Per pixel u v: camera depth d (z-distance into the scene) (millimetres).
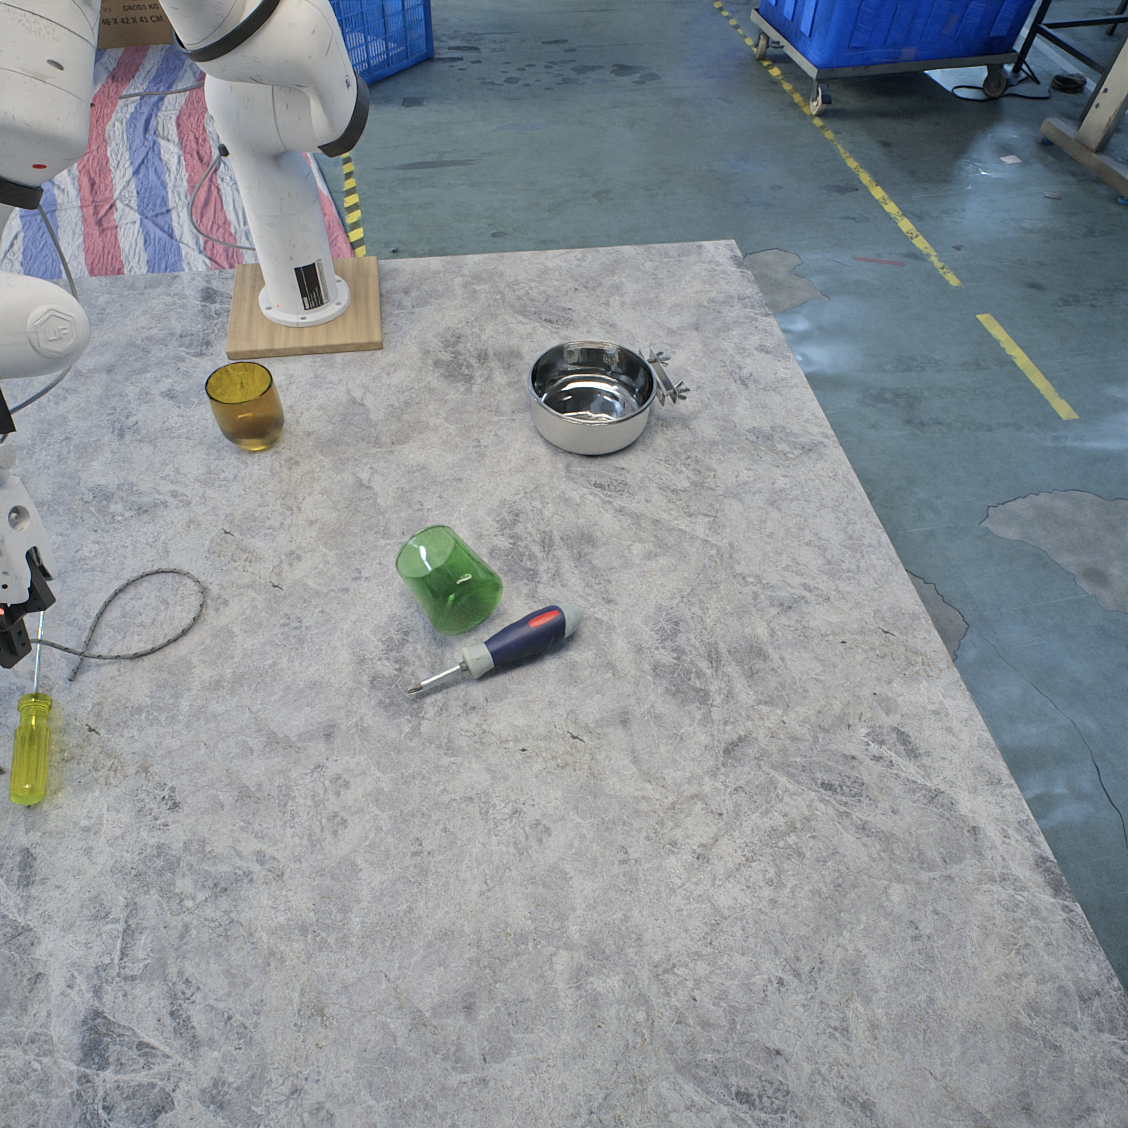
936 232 2720
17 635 709
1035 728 1627
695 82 3337
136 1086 613
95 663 825
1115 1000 677
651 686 835
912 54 3126
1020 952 696
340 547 926
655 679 840
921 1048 650
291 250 1059
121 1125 598
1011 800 778
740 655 862
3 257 2427
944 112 3261
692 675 845
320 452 1014
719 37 3623
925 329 2397
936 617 1778
